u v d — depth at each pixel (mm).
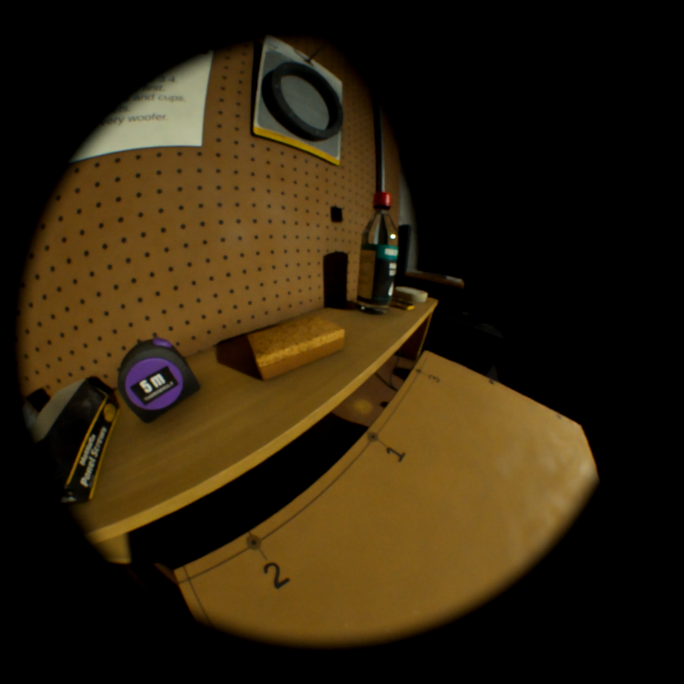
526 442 62
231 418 109
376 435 107
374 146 238
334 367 169
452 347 612
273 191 175
